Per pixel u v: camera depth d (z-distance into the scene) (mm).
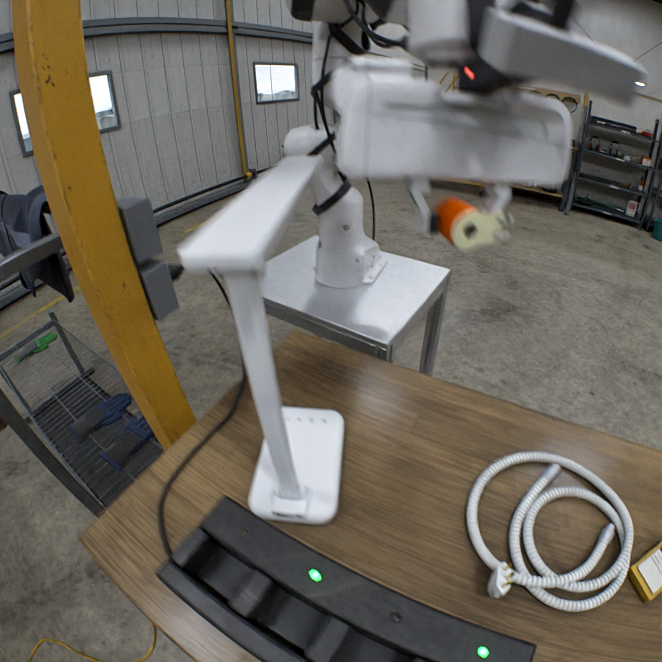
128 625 865
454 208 267
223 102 4368
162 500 407
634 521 336
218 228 215
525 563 327
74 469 1373
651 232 3900
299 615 290
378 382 586
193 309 2492
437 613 253
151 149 3716
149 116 3517
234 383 1873
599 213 4412
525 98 213
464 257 3060
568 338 2076
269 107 5175
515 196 4849
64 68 268
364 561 351
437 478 435
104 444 1511
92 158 345
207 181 4653
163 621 285
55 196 339
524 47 112
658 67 6966
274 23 4522
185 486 431
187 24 3336
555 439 465
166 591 314
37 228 634
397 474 444
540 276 2766
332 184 757
